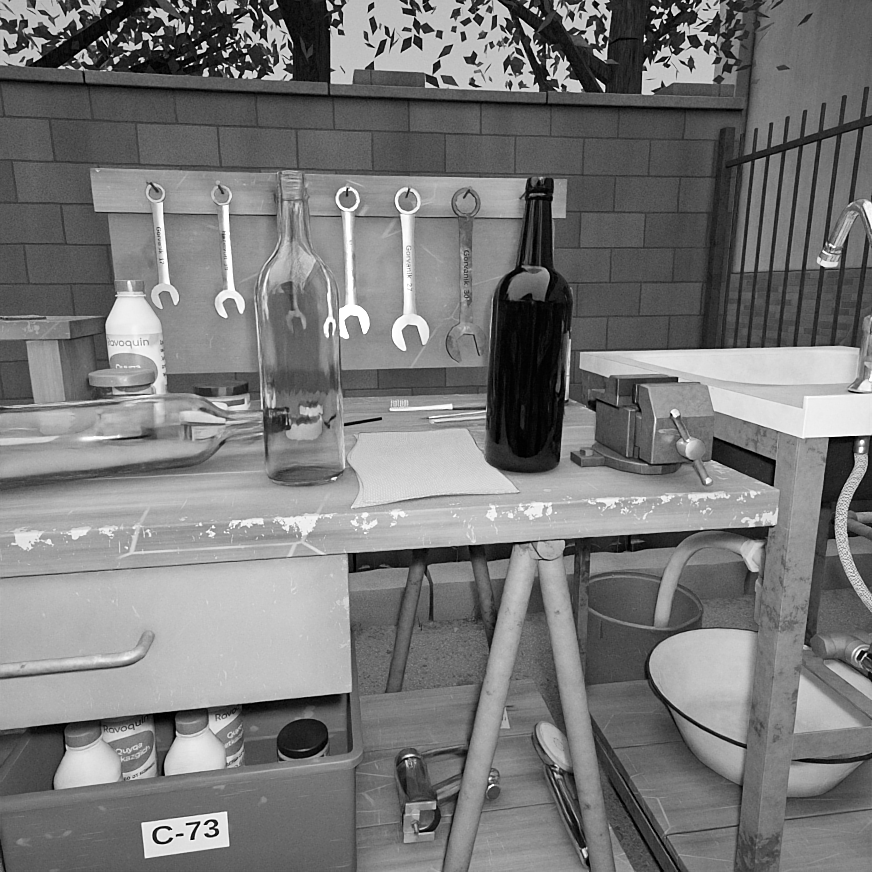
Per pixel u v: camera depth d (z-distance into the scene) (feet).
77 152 11.190
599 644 4.863
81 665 1.689
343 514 1.807
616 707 4.010
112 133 11.212
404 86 11.778
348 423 2.953
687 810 3.236
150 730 3.067
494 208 3.509
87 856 2.434
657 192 12.889
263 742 3.405
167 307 3.383
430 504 1.882
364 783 3.139
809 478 2.115
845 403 2.049
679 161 12.831
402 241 3.498
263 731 3.431
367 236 3.465
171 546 1.745
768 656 2.278
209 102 11.341
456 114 12.006
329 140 11.761
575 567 4.047
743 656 4.100
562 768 3.098
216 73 21.464
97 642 1.807
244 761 3.198
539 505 1.889
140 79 11.027
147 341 2.966
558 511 1.902
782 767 2.342
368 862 2.717
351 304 3.431
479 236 3.556
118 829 2.430
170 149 11.396
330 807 2.552
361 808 2.992
